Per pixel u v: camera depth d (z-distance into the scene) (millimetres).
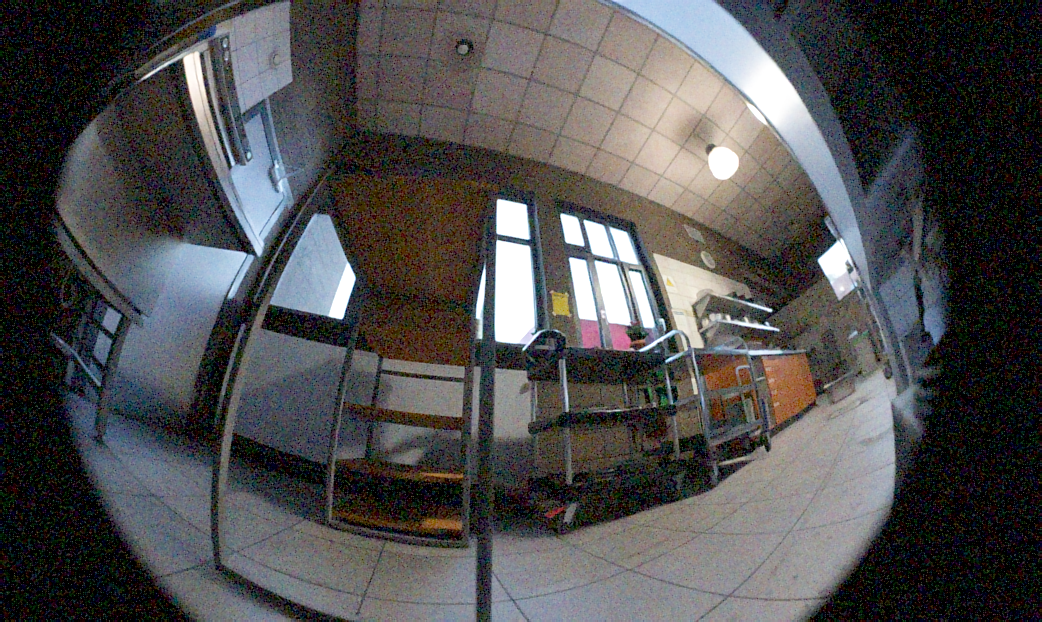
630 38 1958
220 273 1187
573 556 526
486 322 479
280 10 769
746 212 3815
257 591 121
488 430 379
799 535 153
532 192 3077
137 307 299
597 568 423
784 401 1654
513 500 1371
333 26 1460
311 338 1586
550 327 2137
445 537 711
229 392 308
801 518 202
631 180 3667
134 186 225
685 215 4114
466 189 682
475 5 1803
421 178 677
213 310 1137
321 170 2419
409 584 346
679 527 545
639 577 325
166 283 703
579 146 3283
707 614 116
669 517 673
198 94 202
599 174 3639
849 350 2333
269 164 1490
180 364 801
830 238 3050
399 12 1784
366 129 3008
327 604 187
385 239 835
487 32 2074
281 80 1220
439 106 2835
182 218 418
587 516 945
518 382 1642
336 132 2478
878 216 183
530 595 332
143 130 165
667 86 2357
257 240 566
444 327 1076
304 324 1621
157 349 623
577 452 1636
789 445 903
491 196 673
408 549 553
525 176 3228
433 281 1033
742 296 2923
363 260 924
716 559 269
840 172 137
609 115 2850
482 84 2618
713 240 4056
